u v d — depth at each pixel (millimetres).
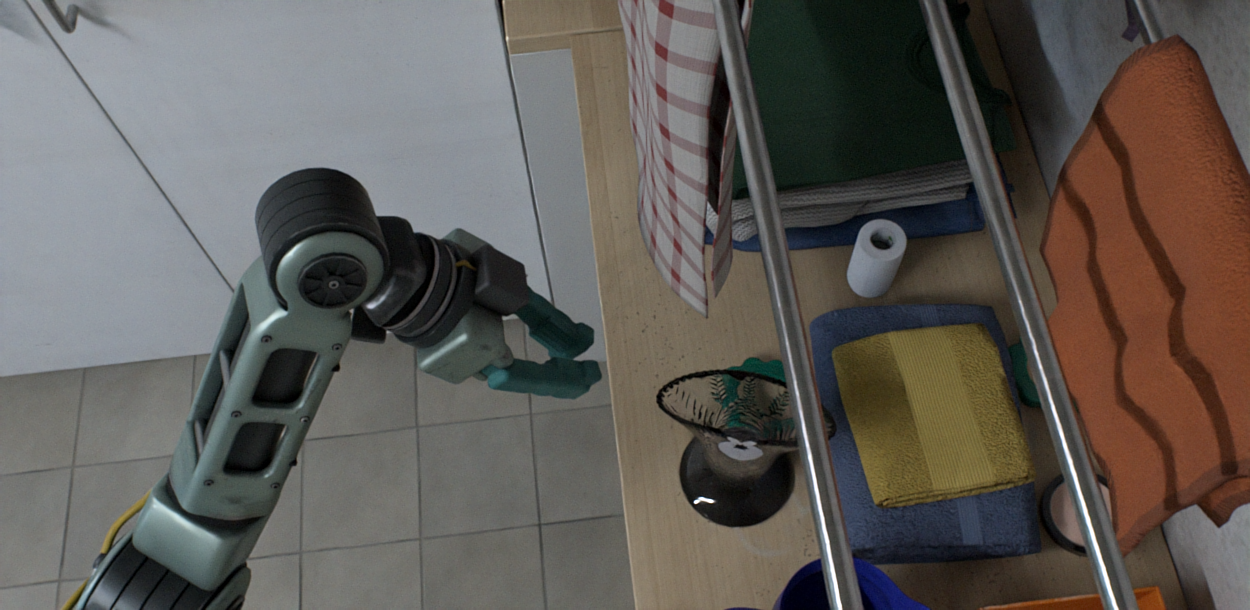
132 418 2014
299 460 1967
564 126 1406
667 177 669
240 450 709
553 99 1356
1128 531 499
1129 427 487
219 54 1332
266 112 1434
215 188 1566
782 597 845
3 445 1998
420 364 696
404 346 2062
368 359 2052
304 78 1385
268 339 645
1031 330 384
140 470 1968
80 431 2005
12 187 1513
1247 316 387
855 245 1052
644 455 1025
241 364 656
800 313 391
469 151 1555
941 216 1108
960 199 1083
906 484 928
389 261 646
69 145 1449
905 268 1104
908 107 1062
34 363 1959
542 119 1388
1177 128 422
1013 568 967
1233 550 871
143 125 1430
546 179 1504
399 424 1992
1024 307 388
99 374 2056
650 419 1040
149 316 1859
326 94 1416
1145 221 450
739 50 442
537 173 1489
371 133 1495
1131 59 444
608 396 2004
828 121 1055
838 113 1060
